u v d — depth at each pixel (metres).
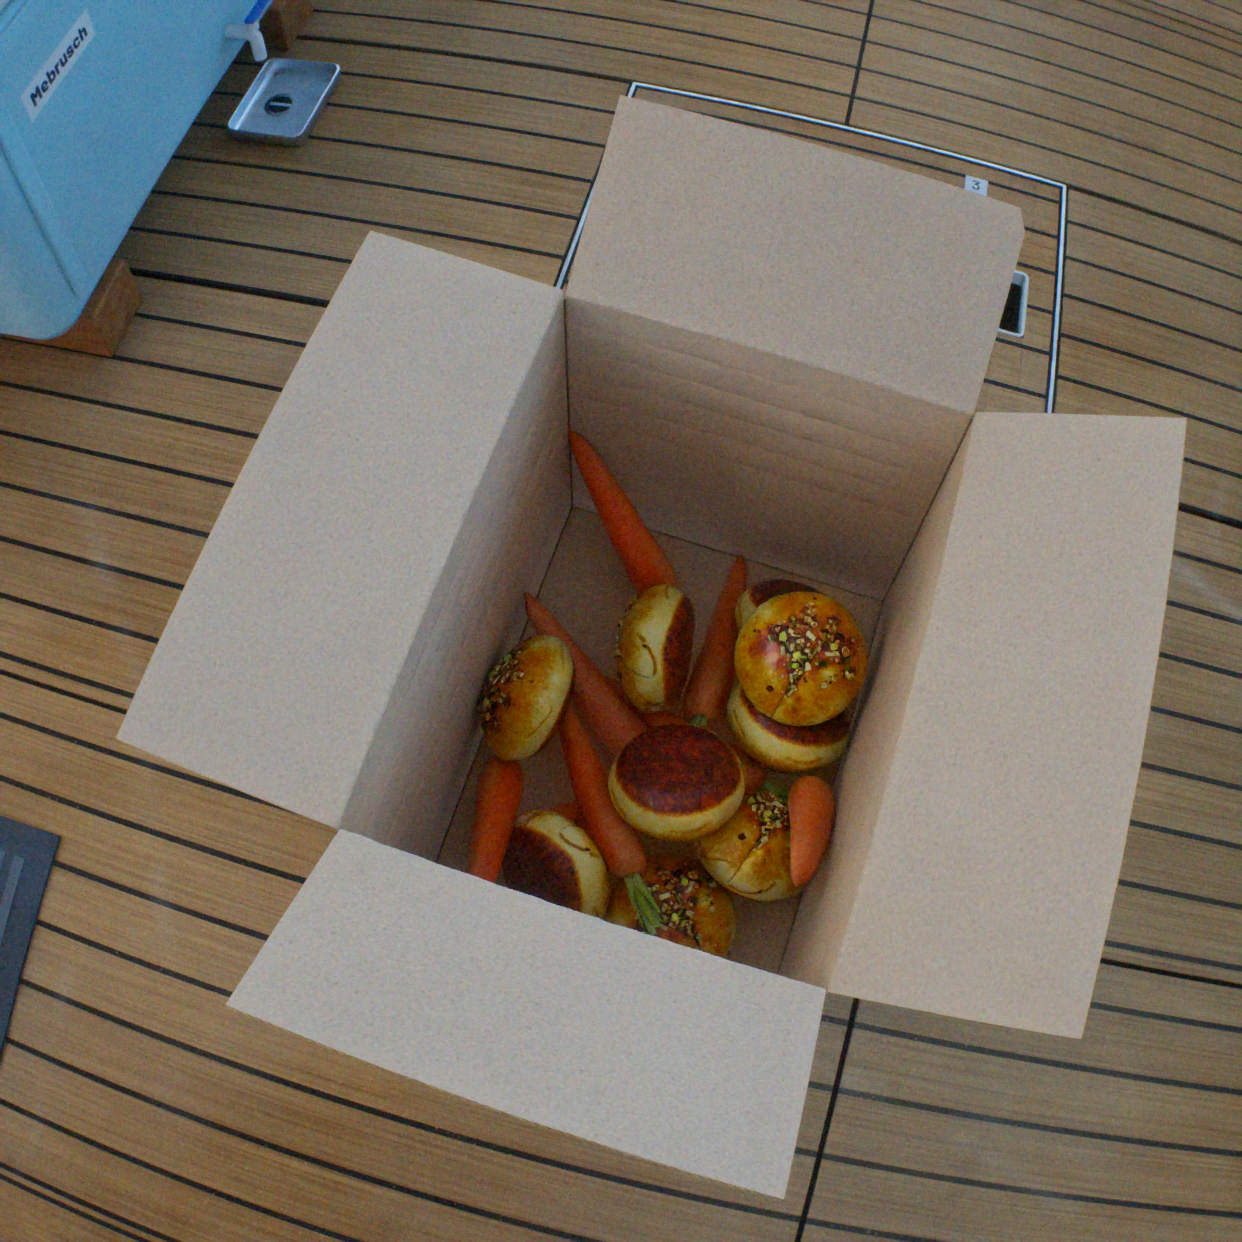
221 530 0.776
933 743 0.735
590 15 1.437
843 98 1.387
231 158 1.340
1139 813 1.064
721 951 0.975
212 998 0.990
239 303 1.257
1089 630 0.722
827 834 0.930
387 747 0.779
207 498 1.168
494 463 0.830
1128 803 0.661
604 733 1.046
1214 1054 0.979
